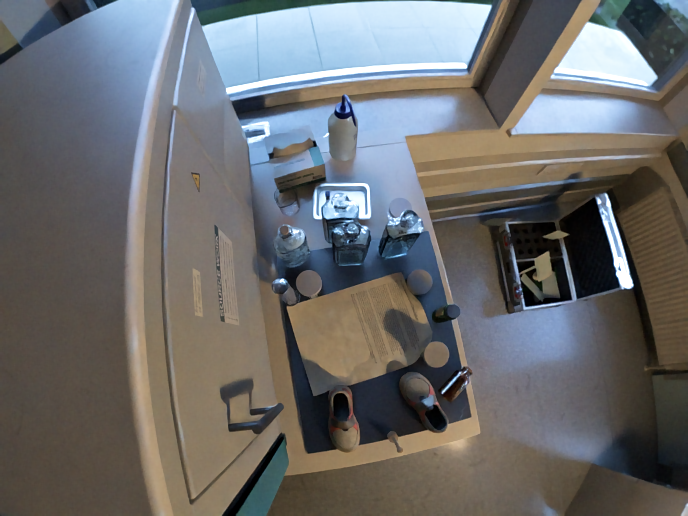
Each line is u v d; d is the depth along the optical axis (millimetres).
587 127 979
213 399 287
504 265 1589
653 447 1267
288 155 733
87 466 150
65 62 271
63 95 251
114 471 151
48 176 218
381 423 621
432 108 966
